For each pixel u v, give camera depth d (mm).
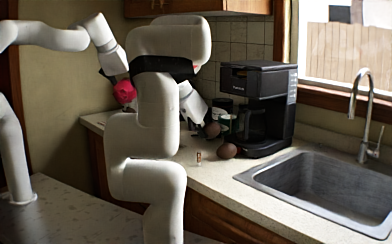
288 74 1177
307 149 1260
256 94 1104
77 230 956
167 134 644
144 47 619
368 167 1065
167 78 621
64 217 1023
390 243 627
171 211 688
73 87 1697
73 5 1588
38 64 1541
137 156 665
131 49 615
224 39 1658
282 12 1343
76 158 1793
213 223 1057
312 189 1249
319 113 1313
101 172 1752
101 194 1836
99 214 1057
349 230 712
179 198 689
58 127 1686
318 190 1227
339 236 693
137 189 676
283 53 1391
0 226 919
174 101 637
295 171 1226
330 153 1212
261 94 1094
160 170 682
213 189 957
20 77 1492
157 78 608
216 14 1520
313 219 777
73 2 1583
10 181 1049
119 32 1802
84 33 1015
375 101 1078
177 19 741
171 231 706
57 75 1623
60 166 1736
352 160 1135
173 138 656
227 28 1627
